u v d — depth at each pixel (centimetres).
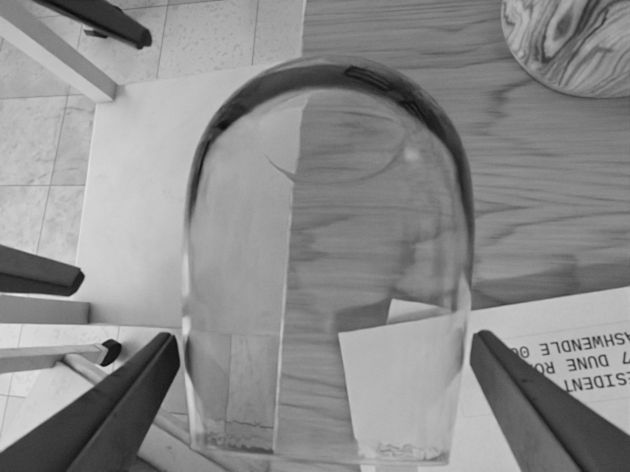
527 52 21.8
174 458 75.8
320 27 27.9
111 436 7.0
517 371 7.9
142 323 57.4
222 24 122.0
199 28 123.2
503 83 24.8
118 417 7.2
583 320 20.4
